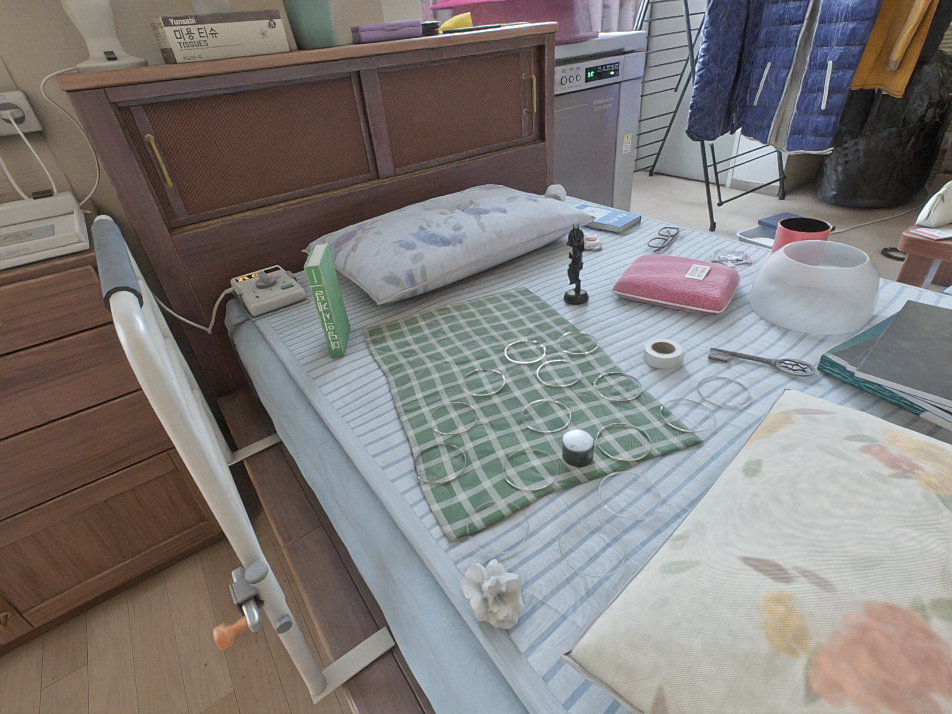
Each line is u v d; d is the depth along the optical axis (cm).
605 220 124.9
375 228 106.4
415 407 72.4
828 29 191.7
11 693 97.6
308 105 114.7
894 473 43.8
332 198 122.1
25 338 80.3
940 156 267.7
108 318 85.6
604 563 50.2
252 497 133.1
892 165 246.1
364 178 128.7
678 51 306.4
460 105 134.6
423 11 231.9
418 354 84.2
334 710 89.8
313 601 78.4
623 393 71.1
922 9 172.9
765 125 218.6
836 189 264.7
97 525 99.5
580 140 228.0
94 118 91.5
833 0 187.8
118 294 46.3
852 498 42.3
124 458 96.6
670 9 301.1
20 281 77.7
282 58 103.7
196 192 109.0
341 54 109.7
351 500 62.6
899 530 39.4
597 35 212.6
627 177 255.4
